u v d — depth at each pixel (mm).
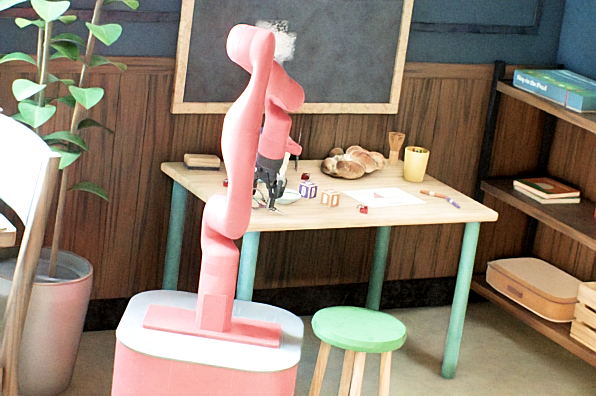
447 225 5168
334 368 4588
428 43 4922
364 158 4651
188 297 4125
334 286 5001
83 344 4495
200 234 4697
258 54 3706
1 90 4243
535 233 5305
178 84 4492
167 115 4525
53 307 4002
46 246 4255
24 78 4267
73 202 4452
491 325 5126
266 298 4881
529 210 4894
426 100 4978
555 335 4787
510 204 4979
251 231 4126
